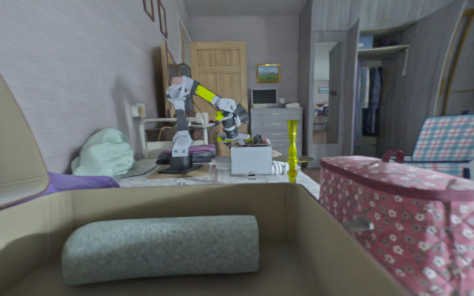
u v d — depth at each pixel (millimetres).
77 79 1026
